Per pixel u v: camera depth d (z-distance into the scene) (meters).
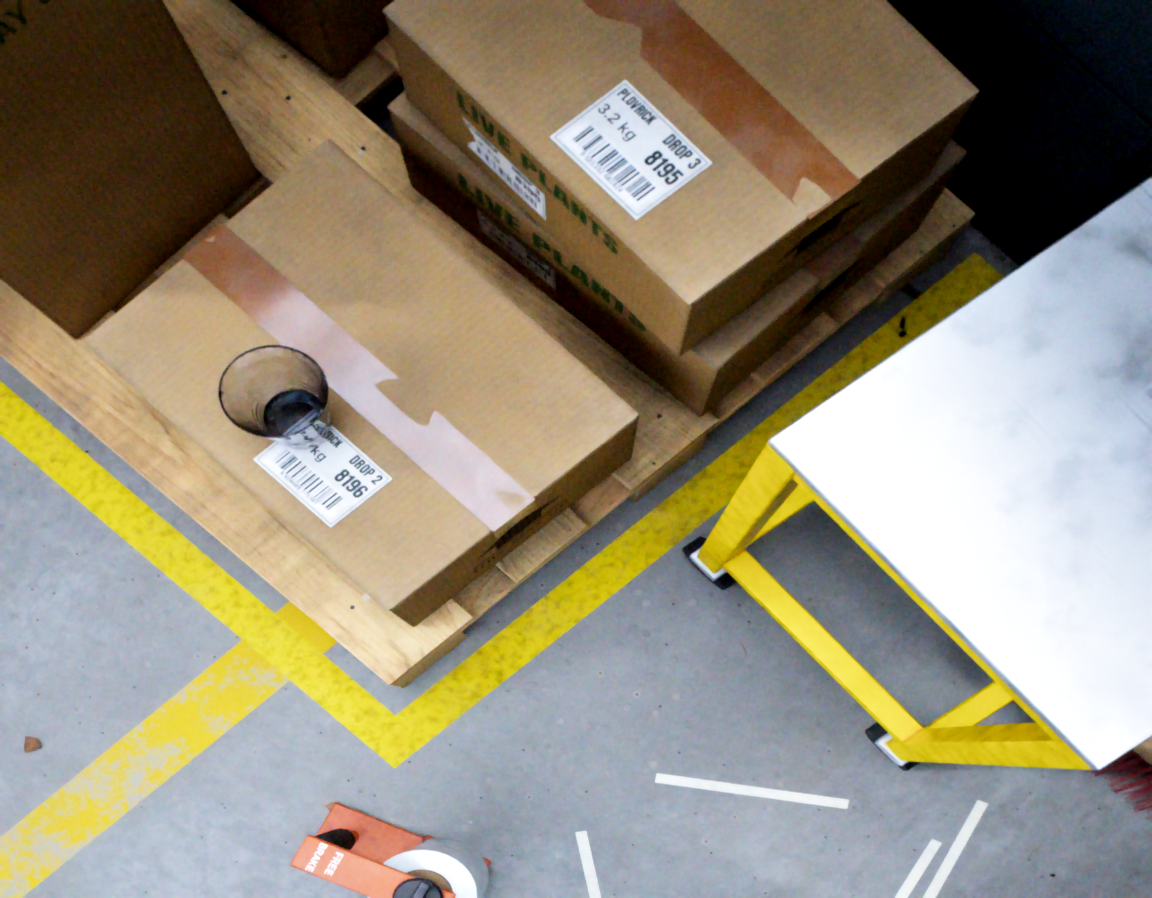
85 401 1.902
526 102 1.420
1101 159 1.632
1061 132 1.643
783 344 1.837
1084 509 1.187
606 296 1.680
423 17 1.418
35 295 1.727
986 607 1.197
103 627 2.071
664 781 2.050
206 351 1.653
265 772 2.078
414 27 1.419
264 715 2.071
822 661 1.826
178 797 2.087
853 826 2.043
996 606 1.197
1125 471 1.182
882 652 2.020
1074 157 1.666
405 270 1.634
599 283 1.653
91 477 2.053
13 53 1.335
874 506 1.195
